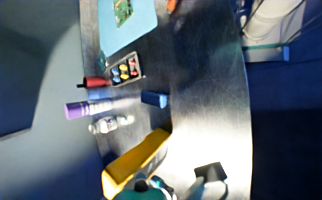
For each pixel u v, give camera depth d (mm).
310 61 580
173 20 271
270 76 730
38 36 362
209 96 247
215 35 220
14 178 281
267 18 368
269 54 629
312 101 596
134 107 405
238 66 204
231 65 212
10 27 303
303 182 664
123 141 484
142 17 327
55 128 394
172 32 278
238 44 198
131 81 367
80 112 373
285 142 704
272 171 767
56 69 418
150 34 321
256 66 780
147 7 311
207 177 75
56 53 420
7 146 277
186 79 275
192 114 277
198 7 230
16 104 301
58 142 395
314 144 613
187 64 268
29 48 338
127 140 464
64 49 449
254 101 820
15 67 306
